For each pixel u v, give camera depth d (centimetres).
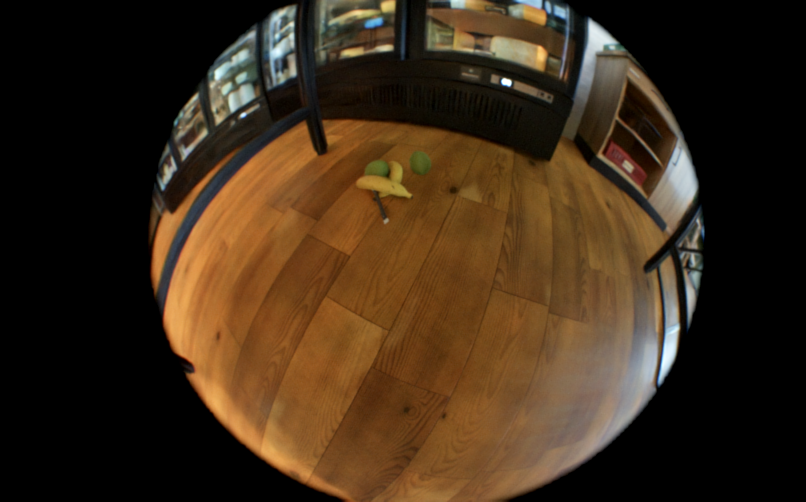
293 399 18.0
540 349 26.7
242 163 29.2
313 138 54.3
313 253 36.8
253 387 15.9
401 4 22.3
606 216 50.2
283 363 22.2
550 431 14.3
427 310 31.7
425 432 18.1
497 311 31.7
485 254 38.6
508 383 23.4
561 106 40.8
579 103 71.9
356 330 28.7
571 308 31.1
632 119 35.3
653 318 22.8
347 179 51.2
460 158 59.4
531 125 53.3
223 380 12.0
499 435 16.6
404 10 25.5
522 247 40.0
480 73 45.0
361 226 41.5
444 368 25.7
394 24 32.2
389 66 51.7
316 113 47.1
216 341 18.1
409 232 41.0
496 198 48.8
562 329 28.6
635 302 28.9
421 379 24.5
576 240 42.1
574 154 80.3
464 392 23.0
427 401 22.0
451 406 21.4
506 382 23.6
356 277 34.5
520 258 38.3
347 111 76.4
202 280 26.2
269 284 31.3
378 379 23.9
